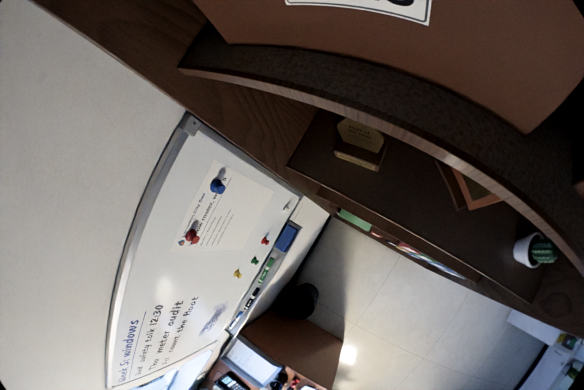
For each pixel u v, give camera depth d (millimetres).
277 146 511
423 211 450
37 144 117
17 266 101
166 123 279
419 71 107
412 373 1223
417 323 1359
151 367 467
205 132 333
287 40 146
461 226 406
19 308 89
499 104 79
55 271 172
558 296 145
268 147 481
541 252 210
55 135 137
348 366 1451
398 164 493
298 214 1022
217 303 690
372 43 108
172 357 568
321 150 570
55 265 172
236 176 468
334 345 1403
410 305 1424
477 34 54
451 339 1188
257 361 1008
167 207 337
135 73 182
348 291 1633
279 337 1234
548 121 68
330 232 1794
